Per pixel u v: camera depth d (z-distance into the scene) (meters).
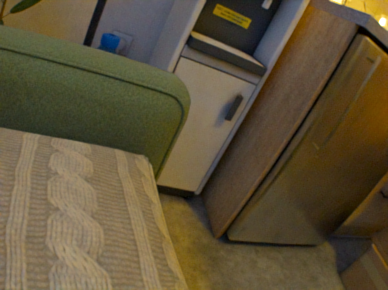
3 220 0.169
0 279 0.136
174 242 0.951
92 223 0.212
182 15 0.813
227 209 1.024
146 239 0.238
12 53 0.301
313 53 0.784
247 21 0.883
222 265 0.951
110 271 0.186
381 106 0.785
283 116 0.860
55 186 0.221
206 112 0.920
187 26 0.747
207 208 1.158
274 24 0.876
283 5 0.847
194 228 1.049
